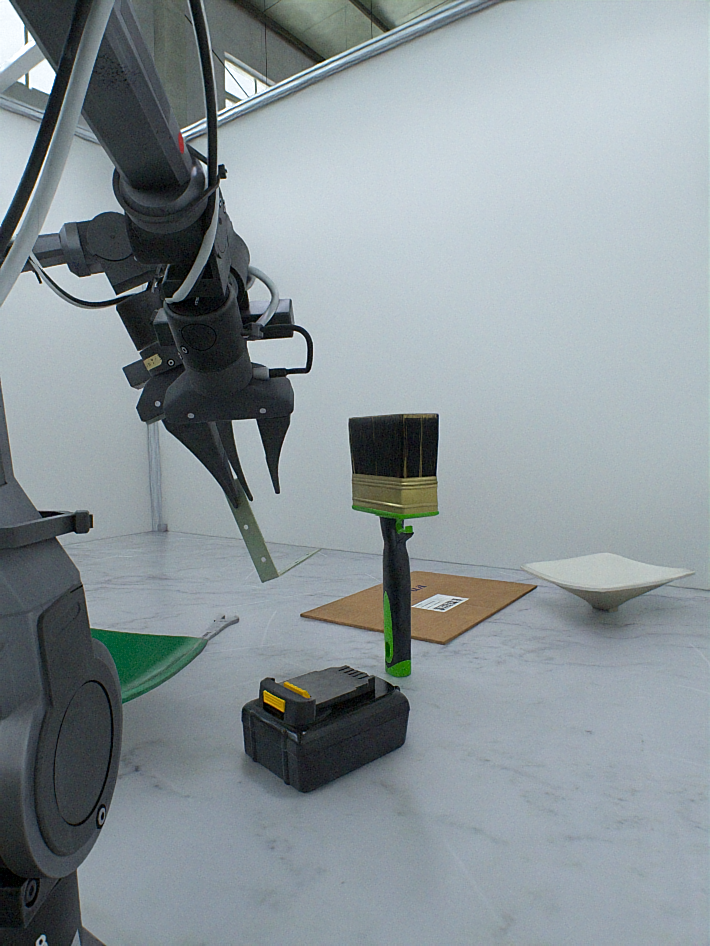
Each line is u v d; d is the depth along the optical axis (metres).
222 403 0.543
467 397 1.083
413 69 1.102
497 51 1.008
